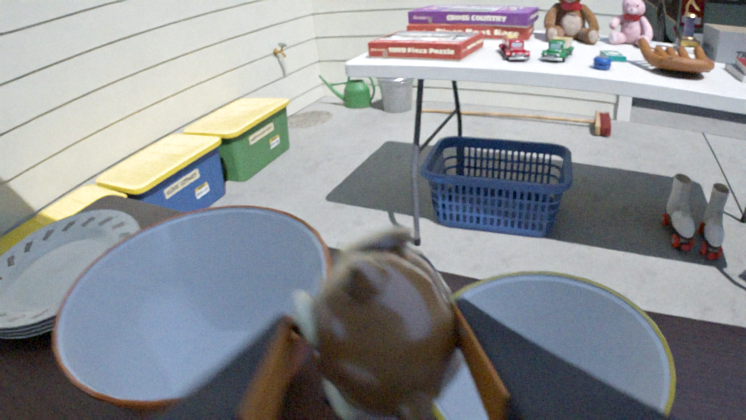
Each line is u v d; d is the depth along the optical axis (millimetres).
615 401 73
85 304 326
